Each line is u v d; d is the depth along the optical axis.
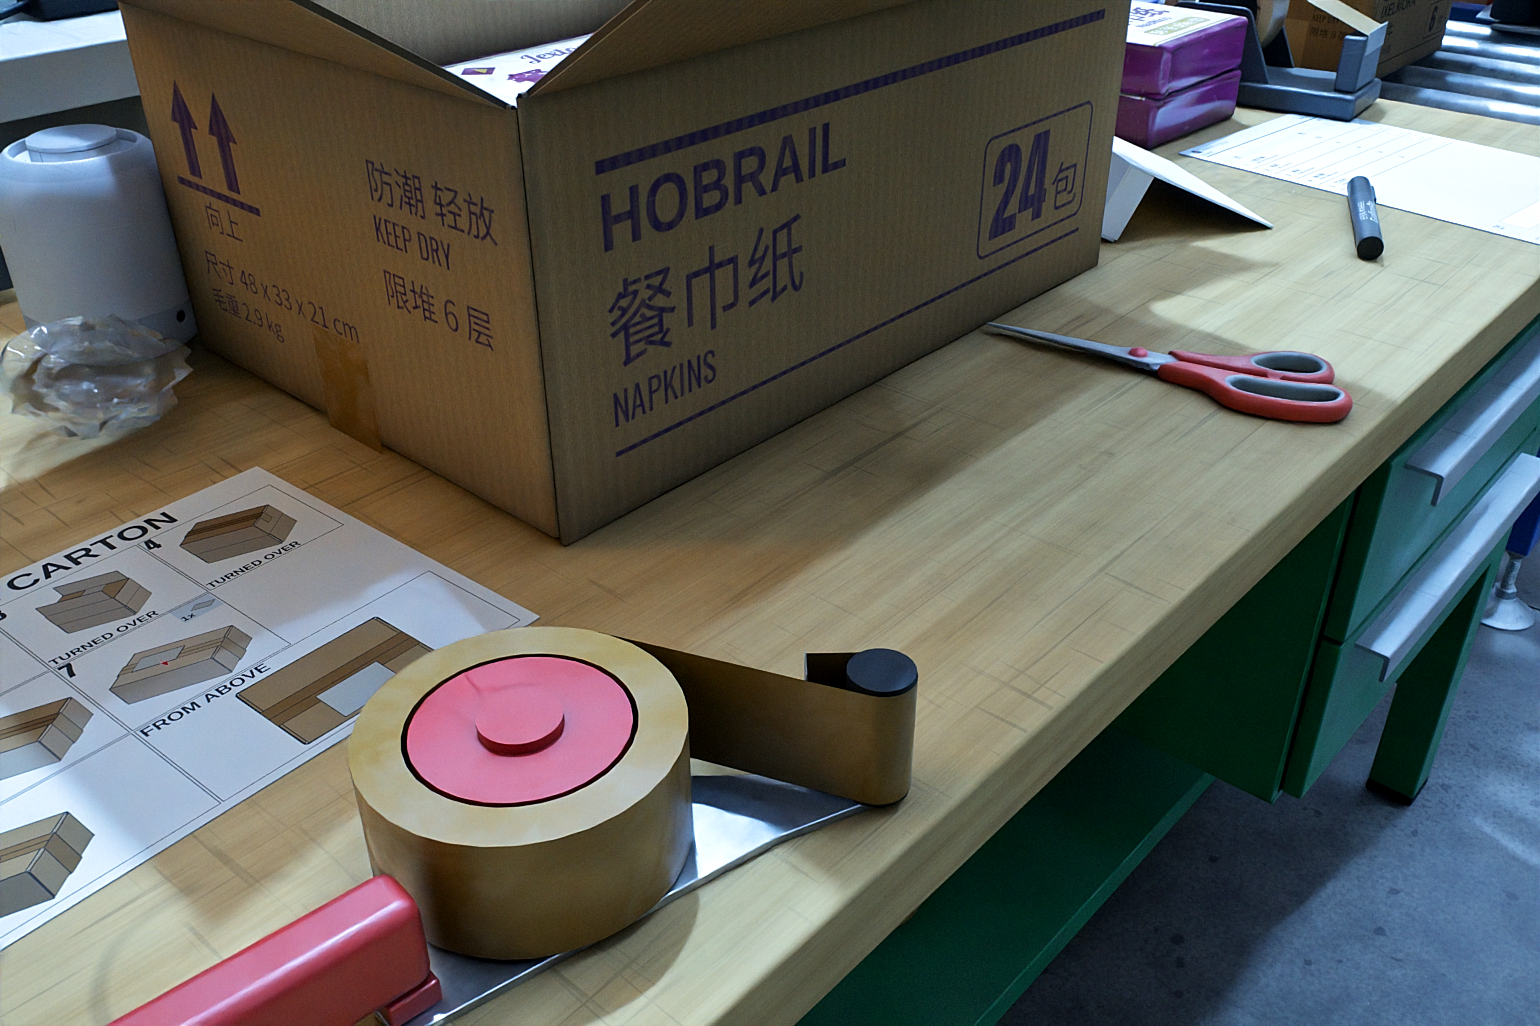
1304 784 1.033
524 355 0.580
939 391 0.764
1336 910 1.377
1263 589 0.971
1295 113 1.250
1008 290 0.847
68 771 0.498
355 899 0.385
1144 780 1.278
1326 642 0.971
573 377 0.590
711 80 0.590
